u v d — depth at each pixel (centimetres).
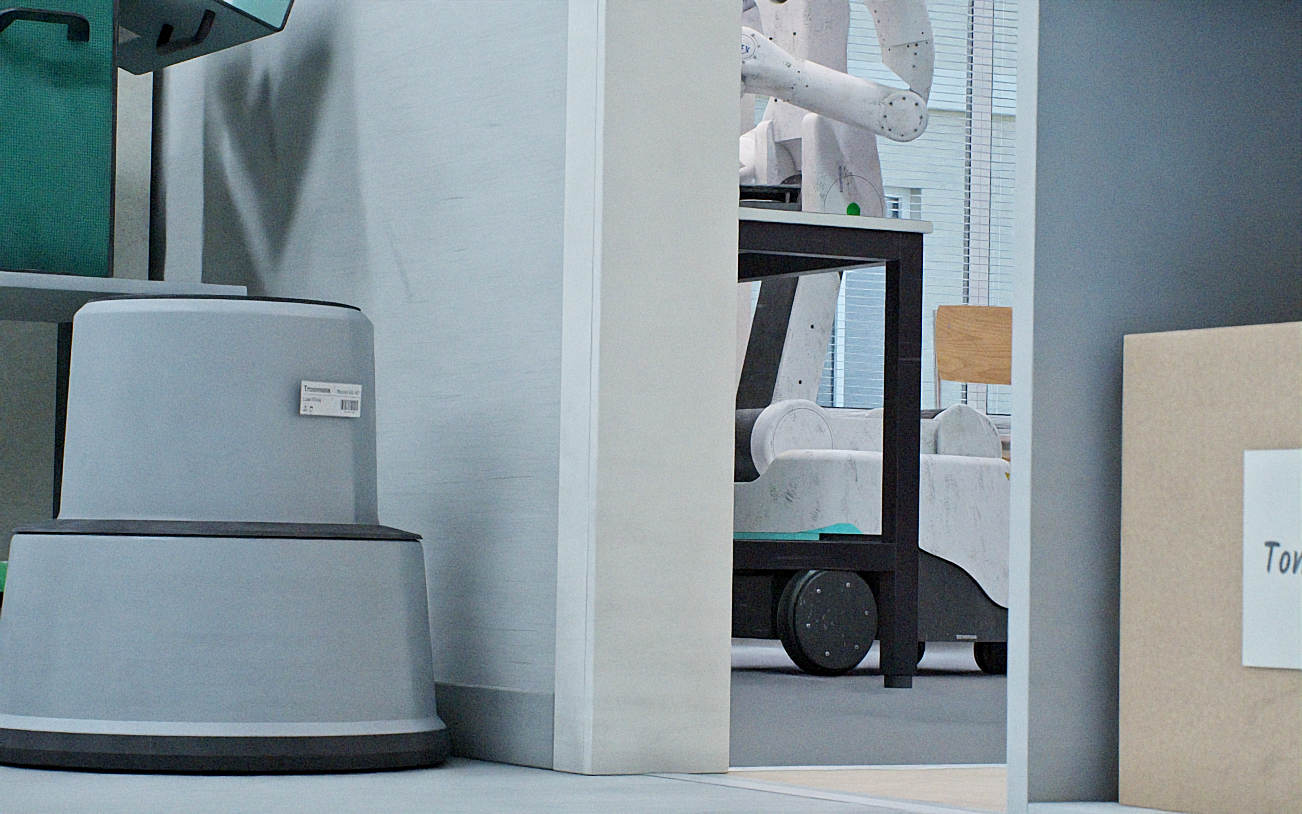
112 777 295.5
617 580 310.1
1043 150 173.4
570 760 311.6
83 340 314.9
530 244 325.2
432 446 342.3
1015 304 174.2
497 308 330.8
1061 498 173.3
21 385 399.4
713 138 316.4
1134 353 171.7
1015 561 173.3
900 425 535.4
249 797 274.3
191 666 300.9
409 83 350.3
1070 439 173.7
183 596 301.8
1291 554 160.6
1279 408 161.9
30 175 346.0
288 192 376.6
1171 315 176.9
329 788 286.1
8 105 345.8
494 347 331.1
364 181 359.1
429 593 341.5
